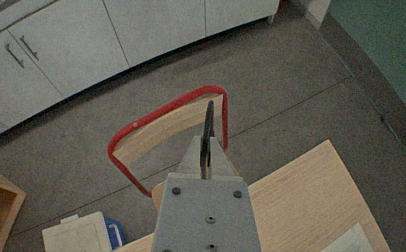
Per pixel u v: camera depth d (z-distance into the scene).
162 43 1.515
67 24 1.074
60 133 1.510
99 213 1.032
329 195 0.592
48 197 1.327
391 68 1.261
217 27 1.616
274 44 1.772
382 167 1.340
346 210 0.571
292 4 1.980
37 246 1.196
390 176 1.311
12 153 1.454
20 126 1.534
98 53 1.330
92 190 1.348
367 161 1.364
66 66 1.281
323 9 1.678
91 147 1.463
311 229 0.558
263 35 1.813
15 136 1.510
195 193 0.165
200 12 1.437
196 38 1.618
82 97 1.624
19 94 1.241
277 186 0.610
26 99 1.301
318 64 1.688
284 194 0.601
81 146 1.468
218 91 0.656
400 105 1.287
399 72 1.212
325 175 0.616
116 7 1.143
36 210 1.290
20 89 1.218
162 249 0.120
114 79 1.670
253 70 1.671
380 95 1.428
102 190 1.348
